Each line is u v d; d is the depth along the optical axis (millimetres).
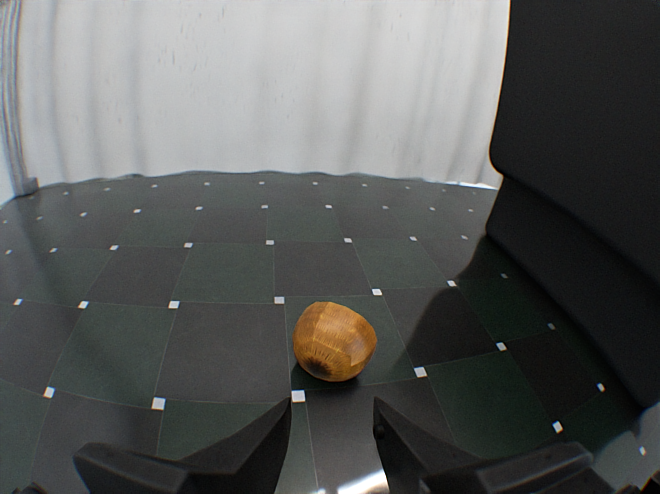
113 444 114
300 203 422
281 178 503
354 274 294
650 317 150
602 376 186
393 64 465
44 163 372
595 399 164
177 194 404
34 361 135
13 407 96
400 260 326
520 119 277
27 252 231
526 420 159
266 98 457
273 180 490
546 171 255
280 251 312
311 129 502
